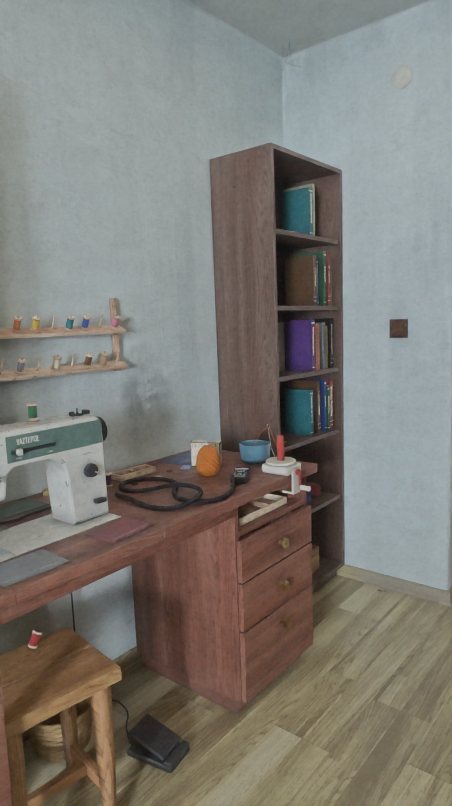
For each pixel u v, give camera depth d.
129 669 2.080
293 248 2.622
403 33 2.261
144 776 1.584
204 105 2.231
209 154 2.271
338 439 2.665
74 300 1.822
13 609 1.136
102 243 1.893
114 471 1.994
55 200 1.745
